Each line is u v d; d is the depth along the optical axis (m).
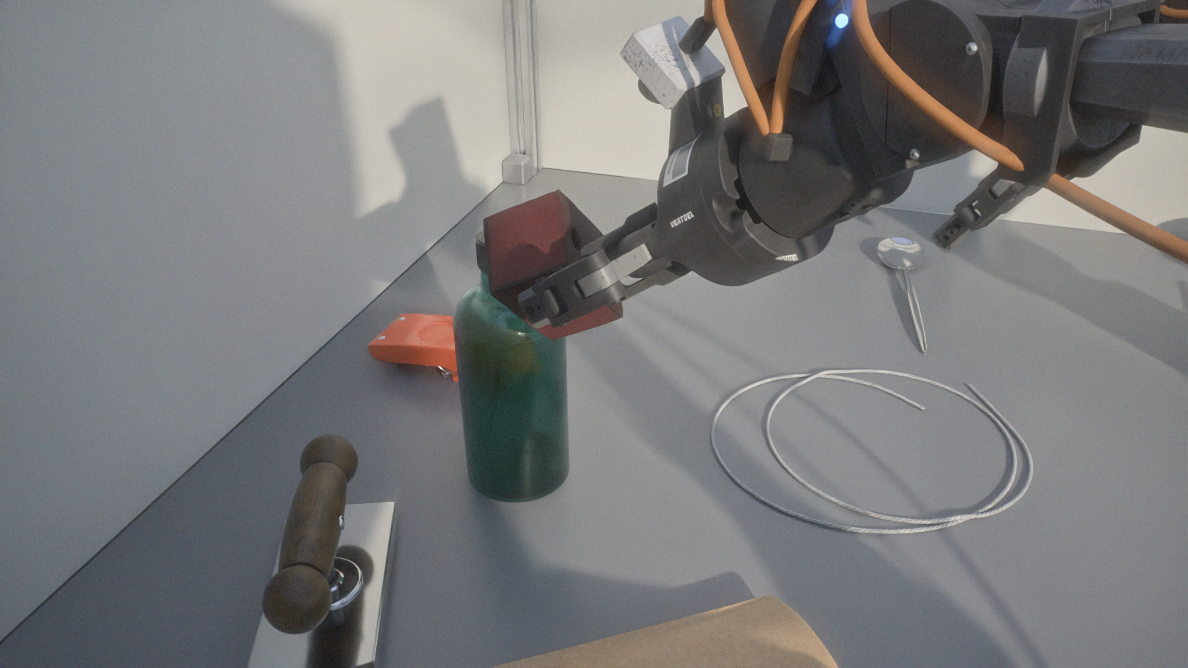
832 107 0.415
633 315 0.951
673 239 0.477
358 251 0.944
